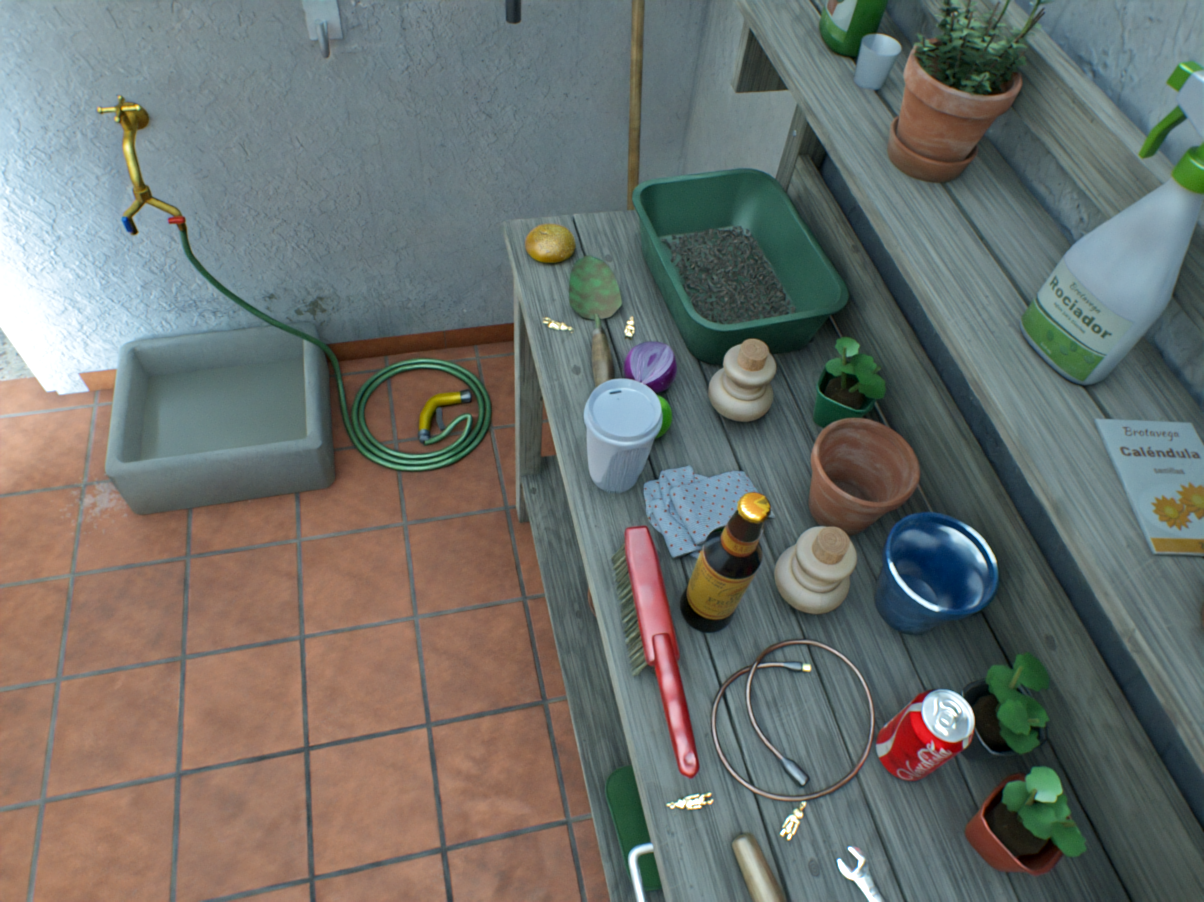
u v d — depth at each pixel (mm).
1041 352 744
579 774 1689
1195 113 585
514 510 2031
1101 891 834
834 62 1012
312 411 1941
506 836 1611
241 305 1862
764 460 1107
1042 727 862
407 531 1974
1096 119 754
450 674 1786
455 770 1673
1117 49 774
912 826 855
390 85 1669
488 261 2097
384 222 1930
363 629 1827
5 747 1625
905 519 943
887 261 1203
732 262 1308
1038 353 748
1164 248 630
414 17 1572
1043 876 837
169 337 2033
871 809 865
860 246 1188
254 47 1547
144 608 1811
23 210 1697
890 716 920
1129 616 606
